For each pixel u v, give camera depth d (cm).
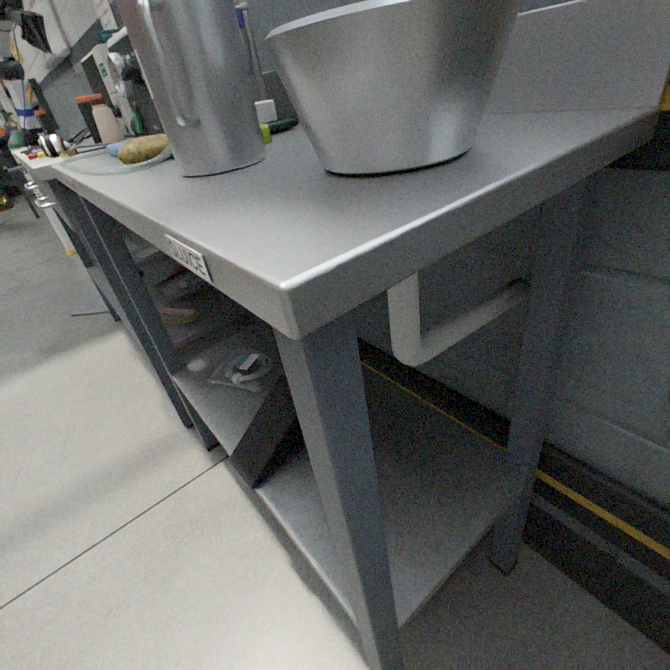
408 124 26.0
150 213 30.8
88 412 149.8
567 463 63.9
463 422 80.3
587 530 70.3
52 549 103.9
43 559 101.9
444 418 79.1
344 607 54.0
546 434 67.5
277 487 71.6
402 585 55.1
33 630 87.9
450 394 80.3
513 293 55.2
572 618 74.9
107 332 202.2
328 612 82.0
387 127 26.2
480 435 77.8
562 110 40.8
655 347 47.8
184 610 86.6
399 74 23.7
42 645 85.1
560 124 35.1
